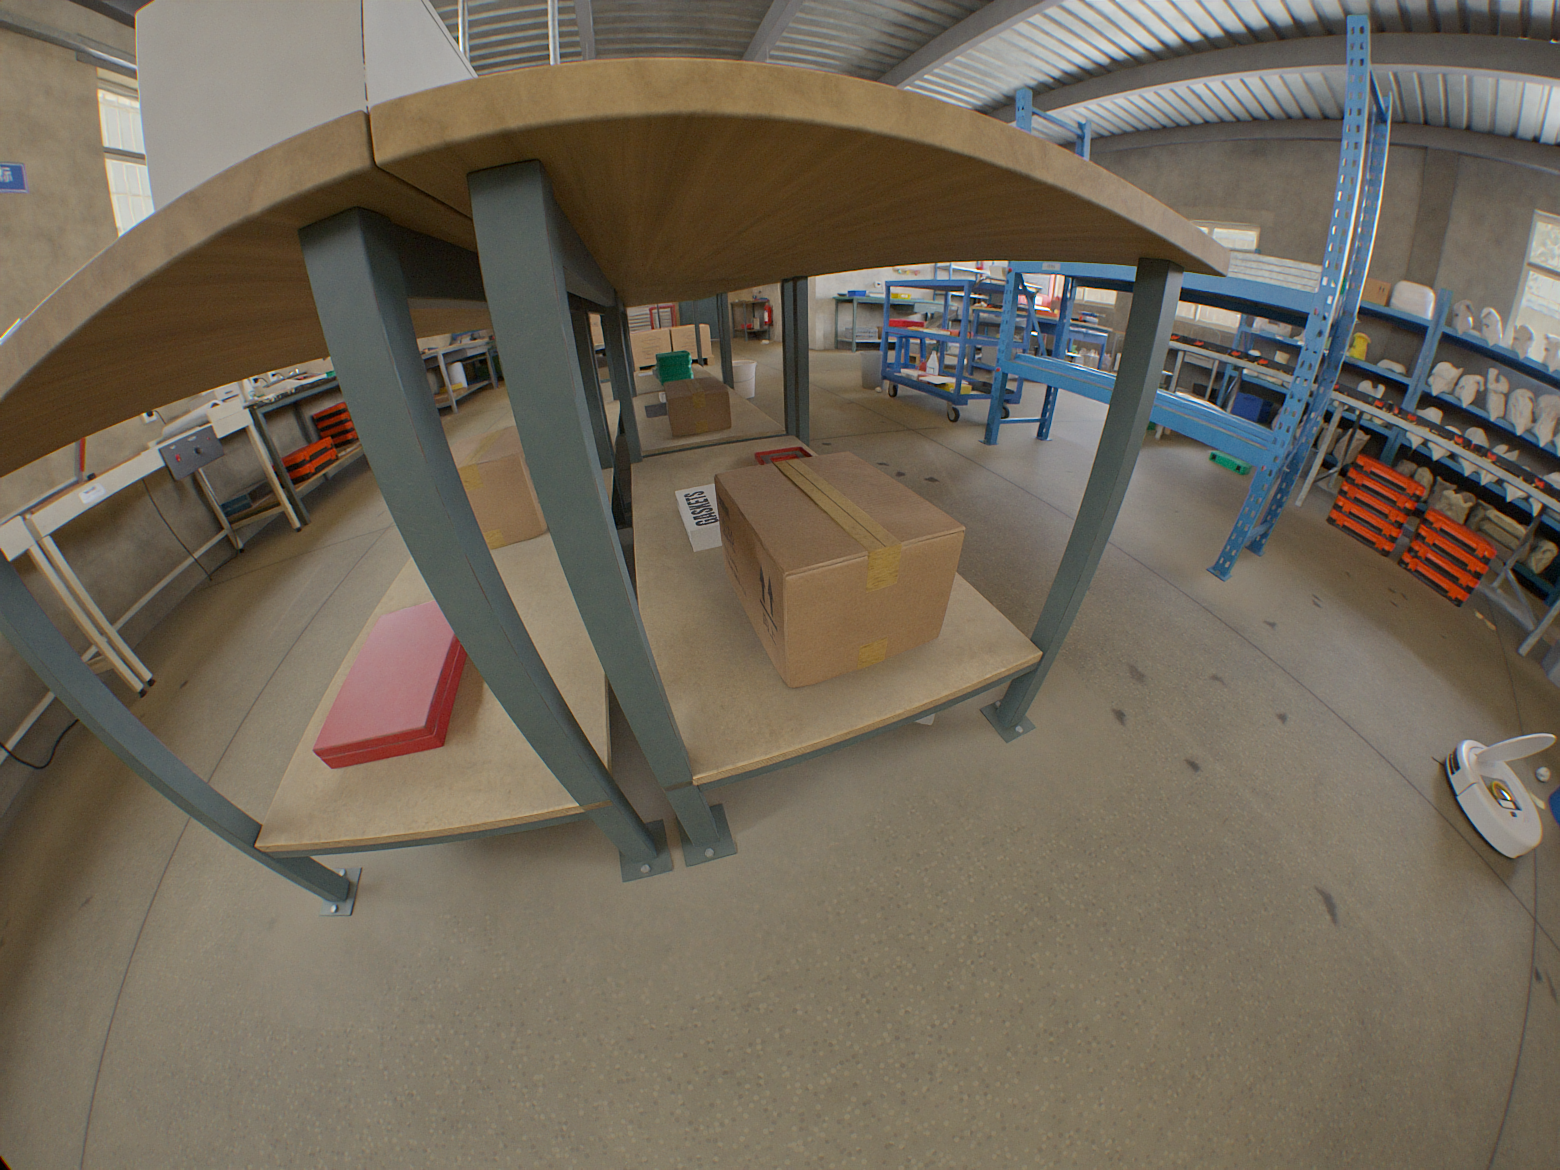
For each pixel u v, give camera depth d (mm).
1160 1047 266
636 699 361
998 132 162
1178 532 1347
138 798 359
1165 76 1825
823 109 140
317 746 385
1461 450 651
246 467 1667
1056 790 616
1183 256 256
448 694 522
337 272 127
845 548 487
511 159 133
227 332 175
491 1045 308
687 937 467
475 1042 305
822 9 2139
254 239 89
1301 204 1979
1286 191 2053
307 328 309
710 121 136
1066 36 1930
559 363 204
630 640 324
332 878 400
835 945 459
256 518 1493
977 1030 347
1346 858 350
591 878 526
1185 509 1525
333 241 118
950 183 220
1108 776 620
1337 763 499
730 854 568
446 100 89
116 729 144
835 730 514
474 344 4624
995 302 6419
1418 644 682
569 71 101
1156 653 850
